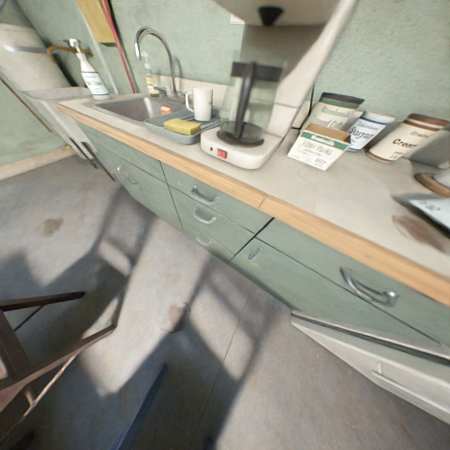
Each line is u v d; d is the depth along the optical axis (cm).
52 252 93.4
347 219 21.1
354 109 34.6
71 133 100.5
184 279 89.7
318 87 45.3
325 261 29.1
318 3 13.0
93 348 64.2
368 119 35.6
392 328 31.7
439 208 20.3
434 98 33.9
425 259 17.2
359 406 58.0
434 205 20.8
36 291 77.3
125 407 53.5
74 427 49.1
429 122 29.1
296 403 57.8
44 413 50.3
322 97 37.0
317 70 22.0
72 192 134.8
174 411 54.0
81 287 81.0
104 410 52.5
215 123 46.6
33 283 79.8
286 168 30.6
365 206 23.7
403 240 19.1
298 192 24.8
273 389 60.2
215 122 48.3
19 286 78.0
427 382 28.6
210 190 36.3
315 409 56.9
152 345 67.1
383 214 22.7
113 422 50.8
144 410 40.7
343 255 24.8
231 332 73.2
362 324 39.2
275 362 66.3
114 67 92.4
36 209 117.1
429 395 33.2
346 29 34.5
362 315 35.7
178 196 53.2
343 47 36.8
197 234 77.8
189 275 91.6
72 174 154.4
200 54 58.2
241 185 24.7
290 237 30.5
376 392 61.1
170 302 80.3
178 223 86.5
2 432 46.4
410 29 29.7
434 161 40.2
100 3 60.4
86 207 123.3
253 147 27.4
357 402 58.8
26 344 62.5
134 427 35.4
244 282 91.3
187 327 73.1
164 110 51.8
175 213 73.6
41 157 157.8
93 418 50.9
